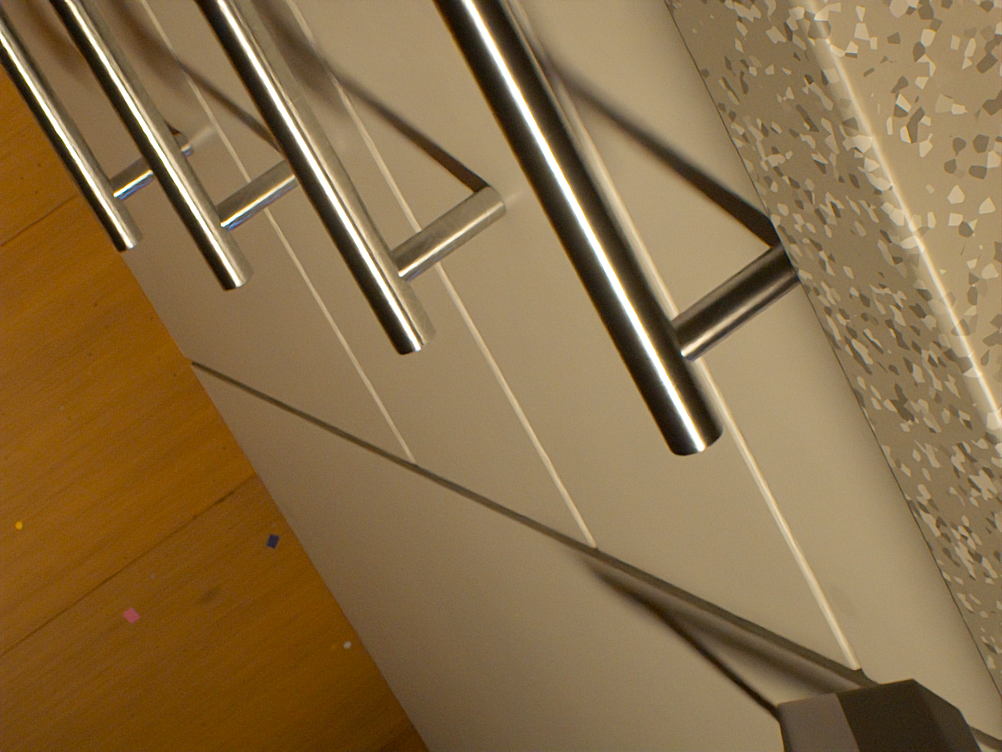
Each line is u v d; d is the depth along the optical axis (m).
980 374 0.332
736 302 0.441
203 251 0.700
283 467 1.043
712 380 0.534
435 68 0.558
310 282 0.792
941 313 0.328
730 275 0.484
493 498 0.762
